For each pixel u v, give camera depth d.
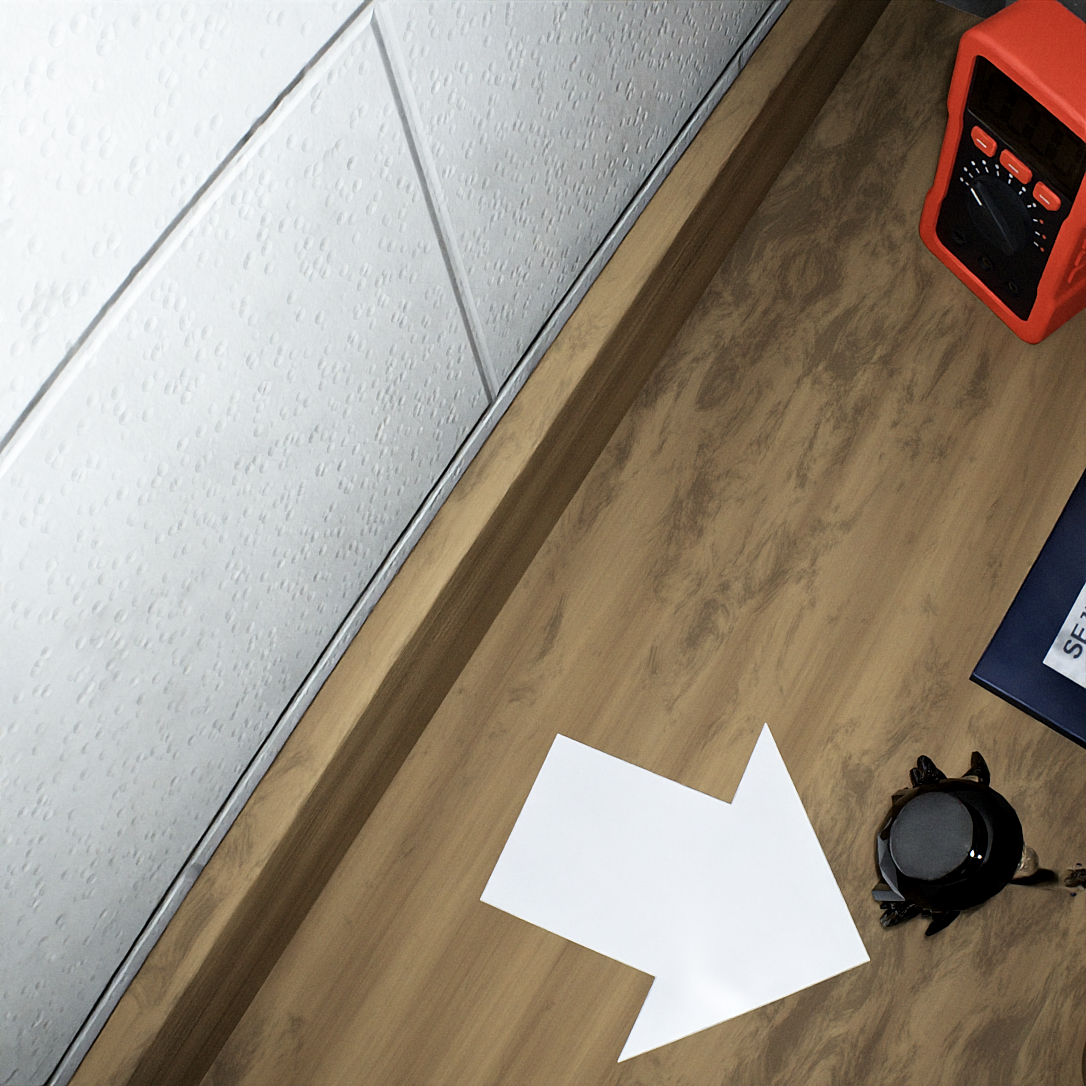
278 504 0.362
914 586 0.482
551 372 0.454
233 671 0.384
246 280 0.296
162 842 0.391
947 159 0.480
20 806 0.308
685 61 0.478
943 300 0.529
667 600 0.490
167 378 0.286
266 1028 0.441
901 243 0.543
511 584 0.490
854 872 0.443
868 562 0.488
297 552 0.386
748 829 0.452
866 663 0.472
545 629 0.491
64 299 0.242
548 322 0.482
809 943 0.433
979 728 0.458
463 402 0.446
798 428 0.513
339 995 0.444
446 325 0.405
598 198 0.467
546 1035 0.432
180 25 0.232
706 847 0.451
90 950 0.377
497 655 0.489
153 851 0.388
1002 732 0.456
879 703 0.466
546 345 0.491
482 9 0.329
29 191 0.219
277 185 0.289
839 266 0.541
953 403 0.510
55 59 0.208
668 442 0.516
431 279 0.381
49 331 0.243
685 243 0.485
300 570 0.394
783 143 0.543
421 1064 0.431
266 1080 0.434
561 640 0.488
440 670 0.462
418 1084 0.429
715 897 0.444
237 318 0.301
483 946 0.446
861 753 0.459
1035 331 0.502
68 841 0.337
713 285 0.543
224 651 0.373
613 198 0.480
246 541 0.355
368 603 0.454
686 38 0.467
